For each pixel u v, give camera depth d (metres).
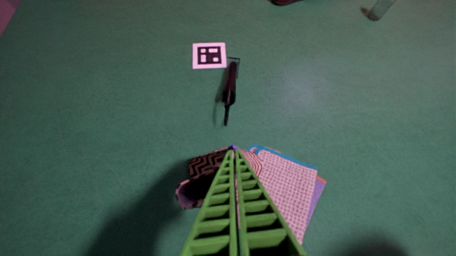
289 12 0.611
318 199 0.378
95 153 0.391
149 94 0.457
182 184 0.186
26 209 0.344
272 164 0.383
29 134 0.400
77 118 0.421
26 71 0.464
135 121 0.426
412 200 0.388
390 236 0.358
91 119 0.422
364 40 0.576
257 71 0.504
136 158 0.392
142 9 0.579
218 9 0.599
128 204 0.355
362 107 0.475
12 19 0.530
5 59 0.474
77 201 0.353
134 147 0.401
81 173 0.374
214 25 0.567
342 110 0.468
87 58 0.491
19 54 0.483
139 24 0.552
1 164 0.373
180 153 0.401
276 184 0.366
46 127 0.408
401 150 0.432
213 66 0.502
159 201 0.360
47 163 0.378
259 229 0.097
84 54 0.495
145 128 0.420
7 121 0.409
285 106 0.464
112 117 0.426
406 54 0.560
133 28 0.544
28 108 0.424
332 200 0.379
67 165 0.378
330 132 0.441
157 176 0.379
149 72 0.483
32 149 0.388
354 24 0.604
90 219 0.342
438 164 0.423
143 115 0.433
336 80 0.506
